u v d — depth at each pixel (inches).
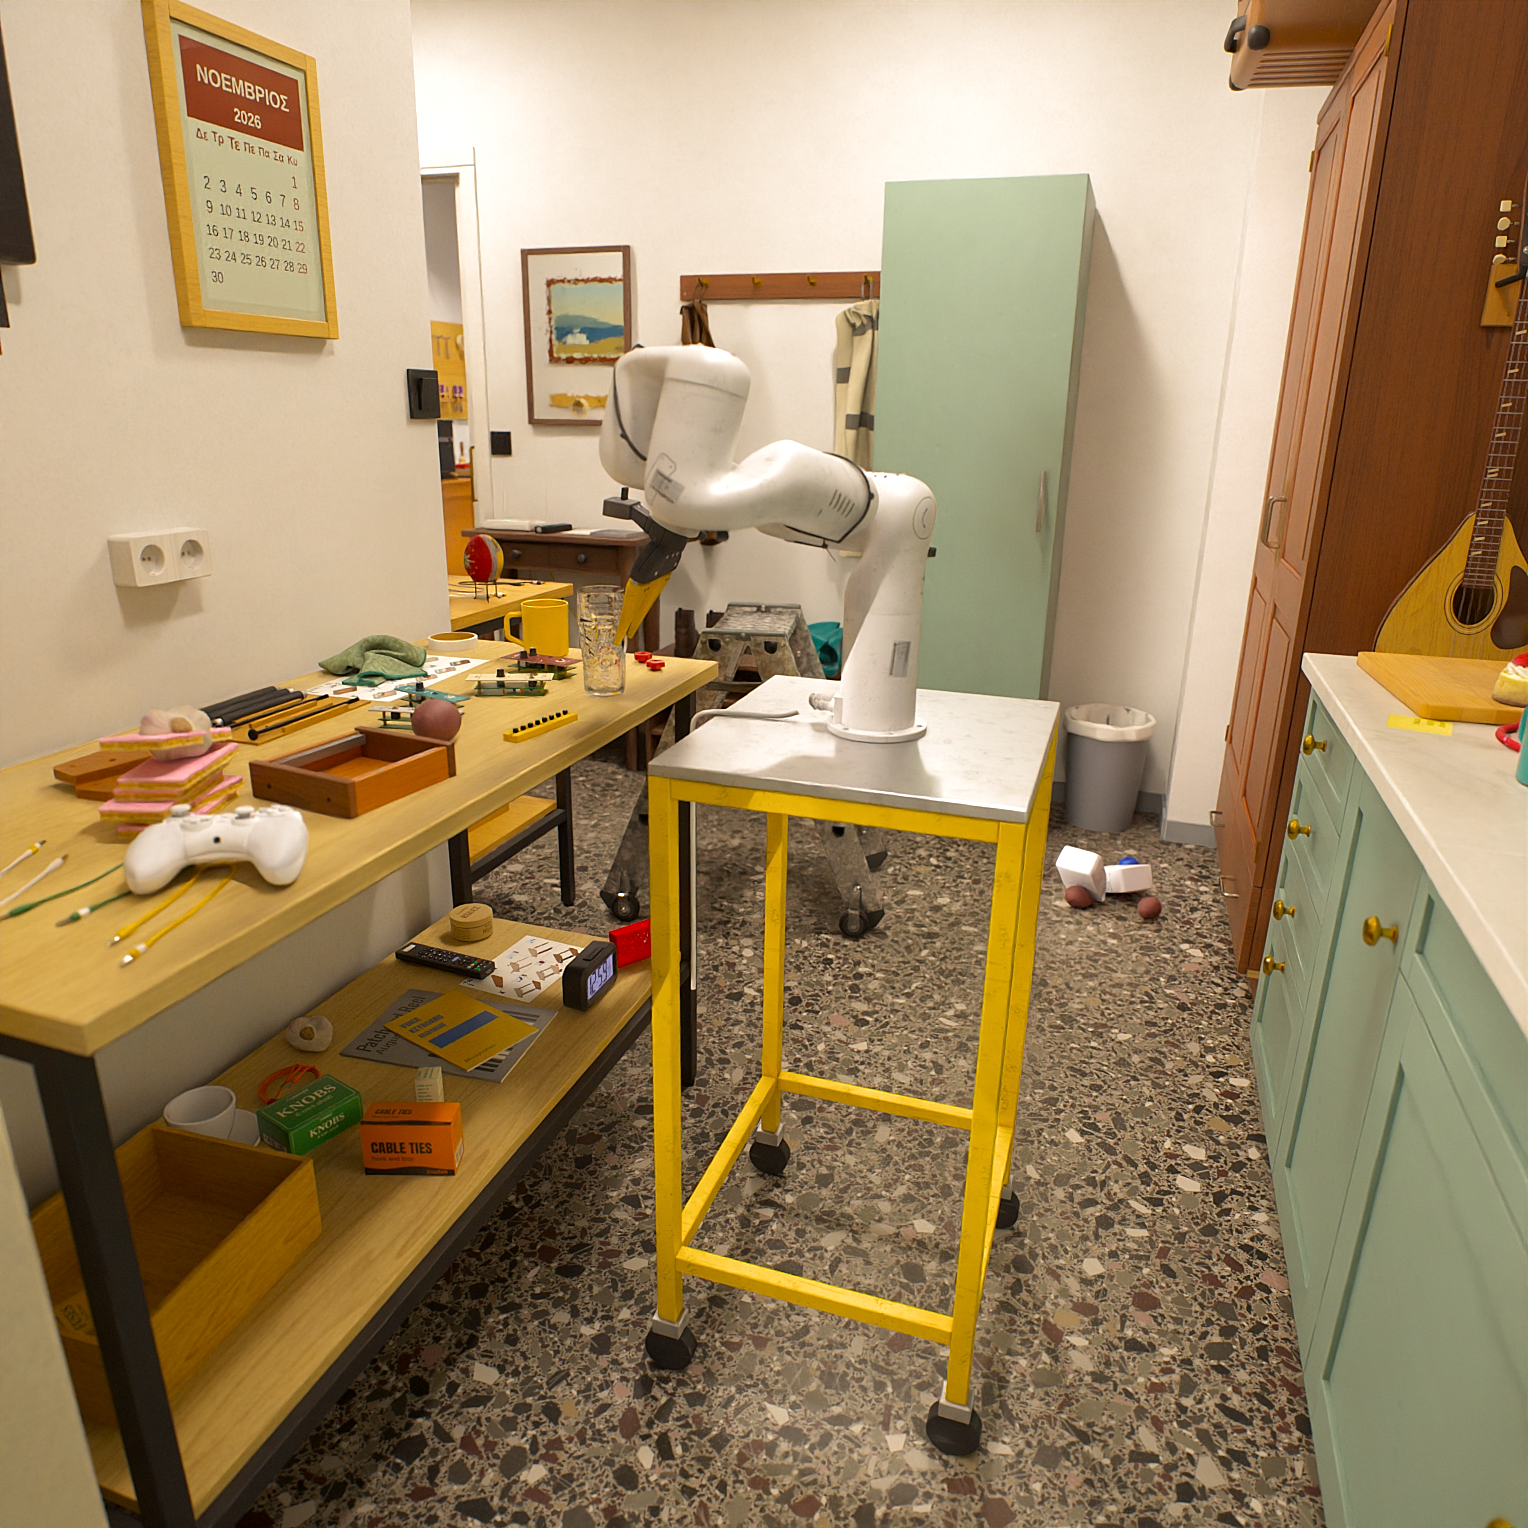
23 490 50.35
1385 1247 43.28
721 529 42.87
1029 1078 86.30
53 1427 30.42
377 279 71.73
